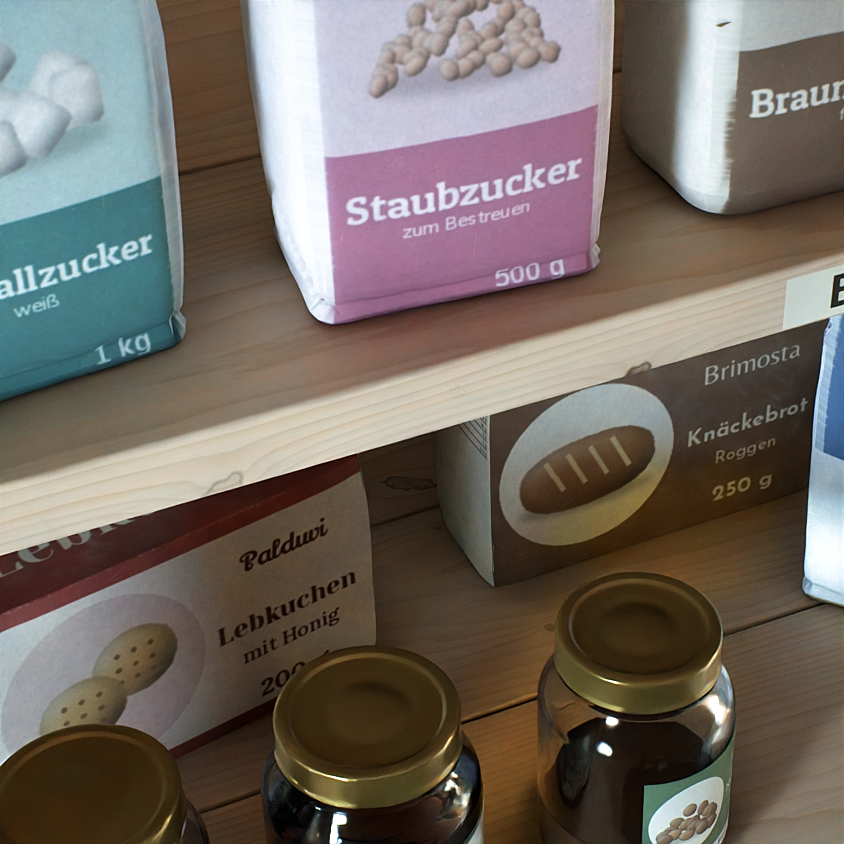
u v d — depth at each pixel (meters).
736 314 0.569
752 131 0.570
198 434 0.515
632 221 0.592
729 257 0.574
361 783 0.658
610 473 0.869
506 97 0.519
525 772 0.794
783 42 0.557
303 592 0.799
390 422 0.539
